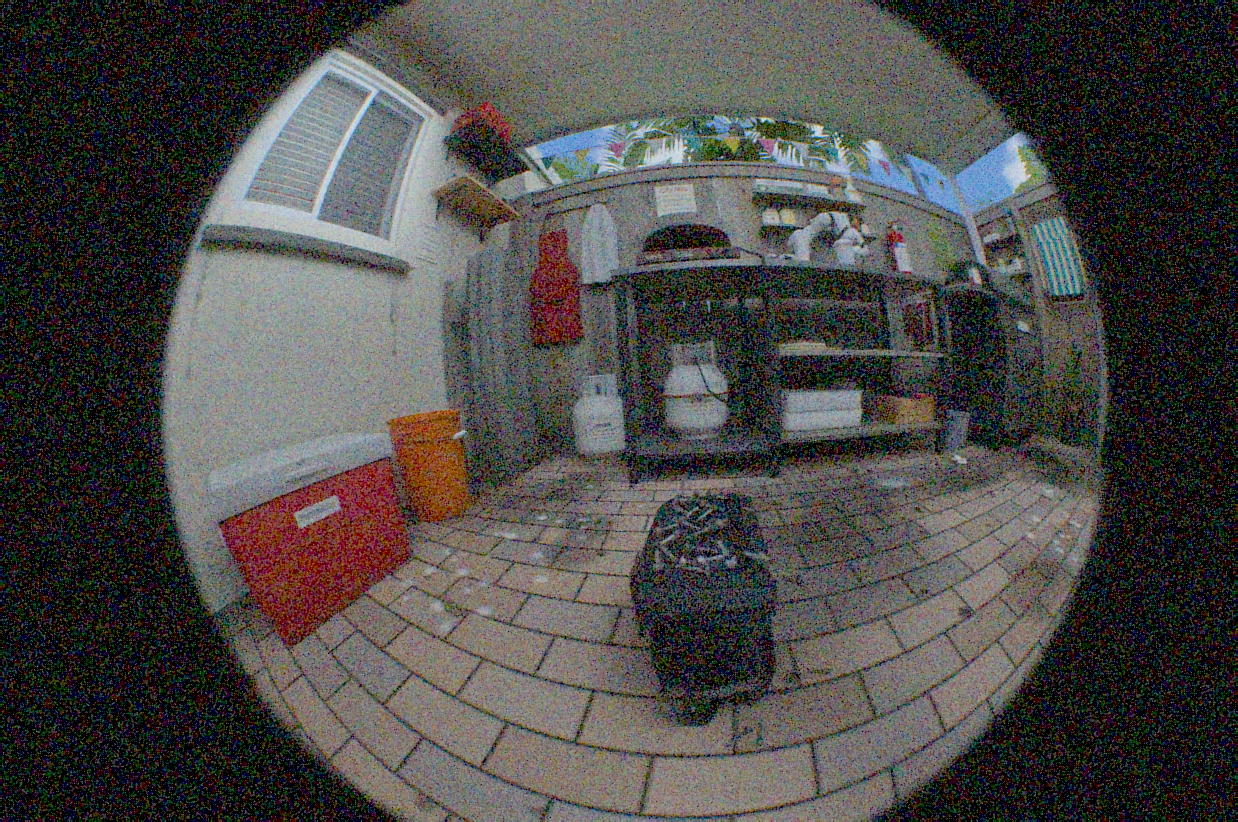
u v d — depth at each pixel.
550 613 0.476
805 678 0.260
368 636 0.286
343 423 0.682
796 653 0.315
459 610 0.446
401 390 0.974
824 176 1.288
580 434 1.457
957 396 1.039
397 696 0.187
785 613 0.414
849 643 0.292
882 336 1.373
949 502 0.552
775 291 1.329
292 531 0.256
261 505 0.191
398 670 0.243
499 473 1.267
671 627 0.289
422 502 0.816
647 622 0.285
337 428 0.655
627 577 0.595
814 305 1.485
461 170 1.117
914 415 0.998
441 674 0.273
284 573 0.198
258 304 0.280
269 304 0.326
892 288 1.010
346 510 0.421
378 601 0.397
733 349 1.612
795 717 0.197
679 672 0.269
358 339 0.741
